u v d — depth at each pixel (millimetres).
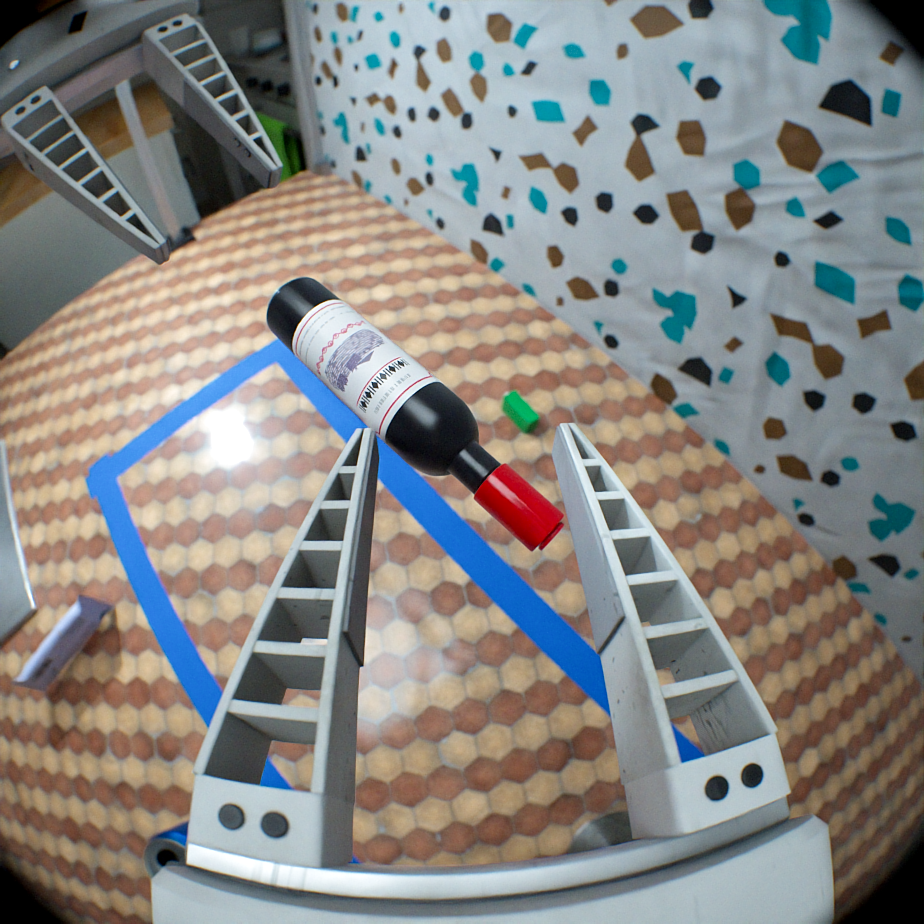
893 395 277
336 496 109
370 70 531
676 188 352
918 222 182
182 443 491
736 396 443
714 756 53
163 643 376
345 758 67
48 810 249
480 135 489
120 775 297
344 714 70
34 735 294
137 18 89
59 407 513
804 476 414
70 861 222
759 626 402
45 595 381
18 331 756
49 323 606
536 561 440
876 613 387
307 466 483
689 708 73
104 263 824
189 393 528
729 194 313
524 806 322
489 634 403
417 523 456
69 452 477
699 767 52
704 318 421
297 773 328
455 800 324
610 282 496
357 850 294
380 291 623
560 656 393
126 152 663
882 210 204
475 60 405
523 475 486
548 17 305
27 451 474
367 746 347
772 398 403
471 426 121
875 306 255
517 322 600
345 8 457
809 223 268
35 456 471
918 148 146
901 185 177
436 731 357
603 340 566
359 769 335
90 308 619
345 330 126
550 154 436
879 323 260
